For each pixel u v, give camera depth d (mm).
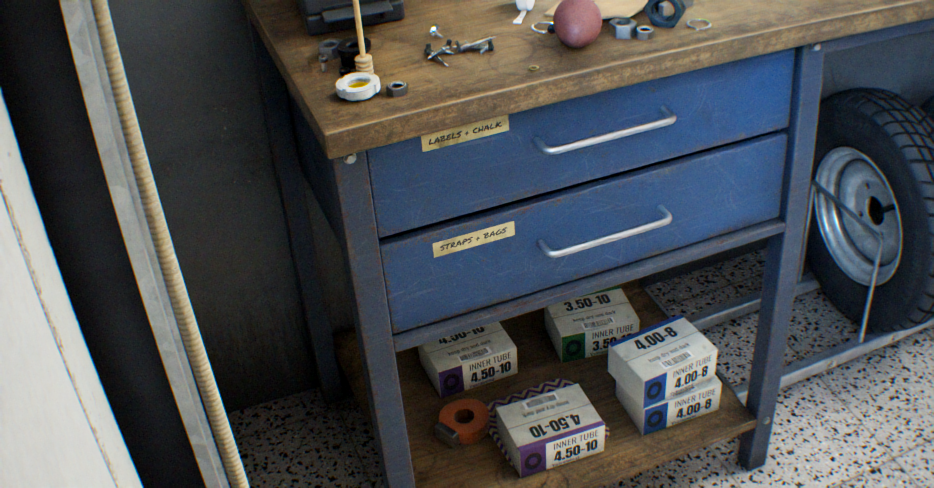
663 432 1756
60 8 443
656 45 1250
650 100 1320
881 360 2037
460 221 1325
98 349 548
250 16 1490
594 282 1440
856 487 1775
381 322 1340
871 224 1972
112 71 553
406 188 1261
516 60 1240
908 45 2210
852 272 2006
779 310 1618
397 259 1313
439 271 1347
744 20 1297
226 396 2052
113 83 557
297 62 1285
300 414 2061
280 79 1667
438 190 1279
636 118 1327
